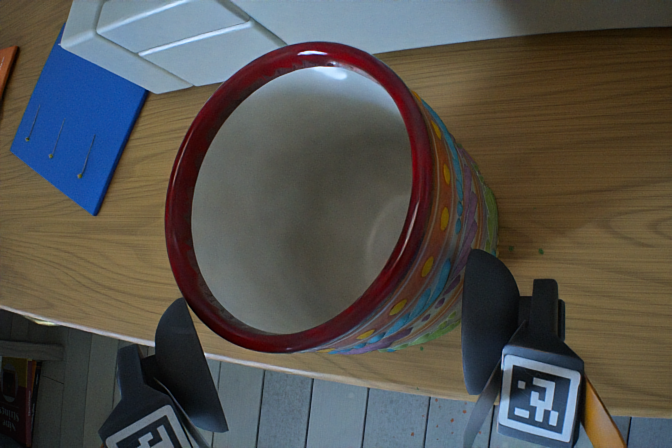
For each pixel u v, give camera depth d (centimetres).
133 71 31.3
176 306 15.4
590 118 21.8
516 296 14.8
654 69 20.6
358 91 17.9
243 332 15.4
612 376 19.5
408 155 22.9
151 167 34.9
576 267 21.1
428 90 25.9
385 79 14.5
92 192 37.1
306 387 112.2
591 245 20.9
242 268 19.6
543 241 22.0
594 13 20.0
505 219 23.0
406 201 24.7
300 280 22.3
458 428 95.1
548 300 13.7
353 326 13.9
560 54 22.9
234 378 121.7
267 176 21.0
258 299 19.0
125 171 36.2
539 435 12.1
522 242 22.4
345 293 23.9
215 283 17.8
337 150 22.3
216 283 17.9
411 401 100.5
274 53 16.7
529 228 22.4
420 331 18.1
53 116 42.1
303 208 23.2
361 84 17.1
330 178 23.5
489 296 14.1
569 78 22.5
